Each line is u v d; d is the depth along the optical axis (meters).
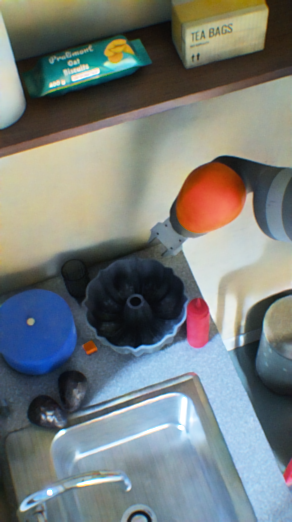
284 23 1.179
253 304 2.335
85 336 1.654
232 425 1.510
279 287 2.290
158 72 1.129
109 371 1.600
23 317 1.592
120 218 1.658
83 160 1.439
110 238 1.715
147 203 1.643
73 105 1.098
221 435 1.495
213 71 1.123
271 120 1.537
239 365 2.549
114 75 1.097
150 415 1.615
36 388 1.587
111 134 1.402
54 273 1.763
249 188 1.333
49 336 1.561
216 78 1.113
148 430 1.683
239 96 1.435
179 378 1.575
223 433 1.502
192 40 1.081
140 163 1.510
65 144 1.381
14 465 1.486
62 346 1.548
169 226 1.447
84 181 1.497
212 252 1.944
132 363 1.607
